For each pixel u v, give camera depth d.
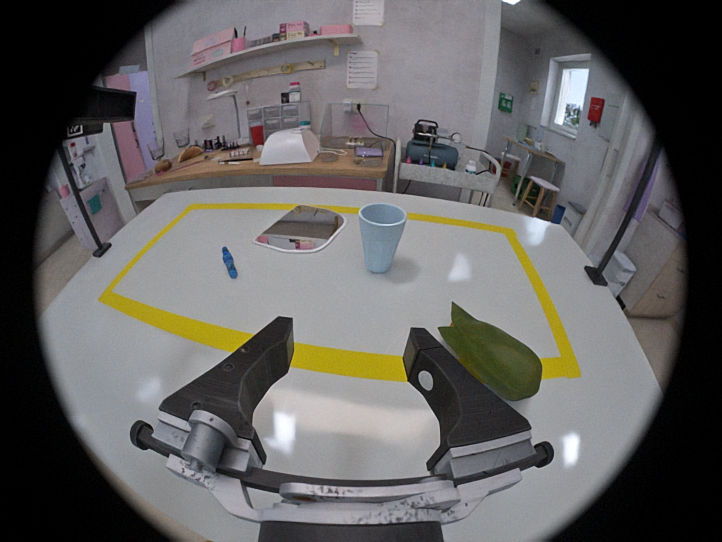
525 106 2.616
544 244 0.492
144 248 0.431
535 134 2.509
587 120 1.383
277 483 0.055
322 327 0.307
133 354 0.235
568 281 0.389
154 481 0.122
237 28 0.721
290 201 0.584
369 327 0.310
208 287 0.350
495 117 3.054
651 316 1.110
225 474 0.053
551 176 2.159
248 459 0.057
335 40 0.741
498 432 0.071
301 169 0.720
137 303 0.307
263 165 0.752
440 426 0.100
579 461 0.141
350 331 0.305
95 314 0.270
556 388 0.226
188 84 0.935
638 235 1.010
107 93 0.071
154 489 0.114
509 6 1.246
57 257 1.534
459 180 0.817
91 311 0.272
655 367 0.756
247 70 0.916
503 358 0.202
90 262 0.386
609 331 0.283
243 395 0.084
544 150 2.148
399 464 0.183
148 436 0.052
